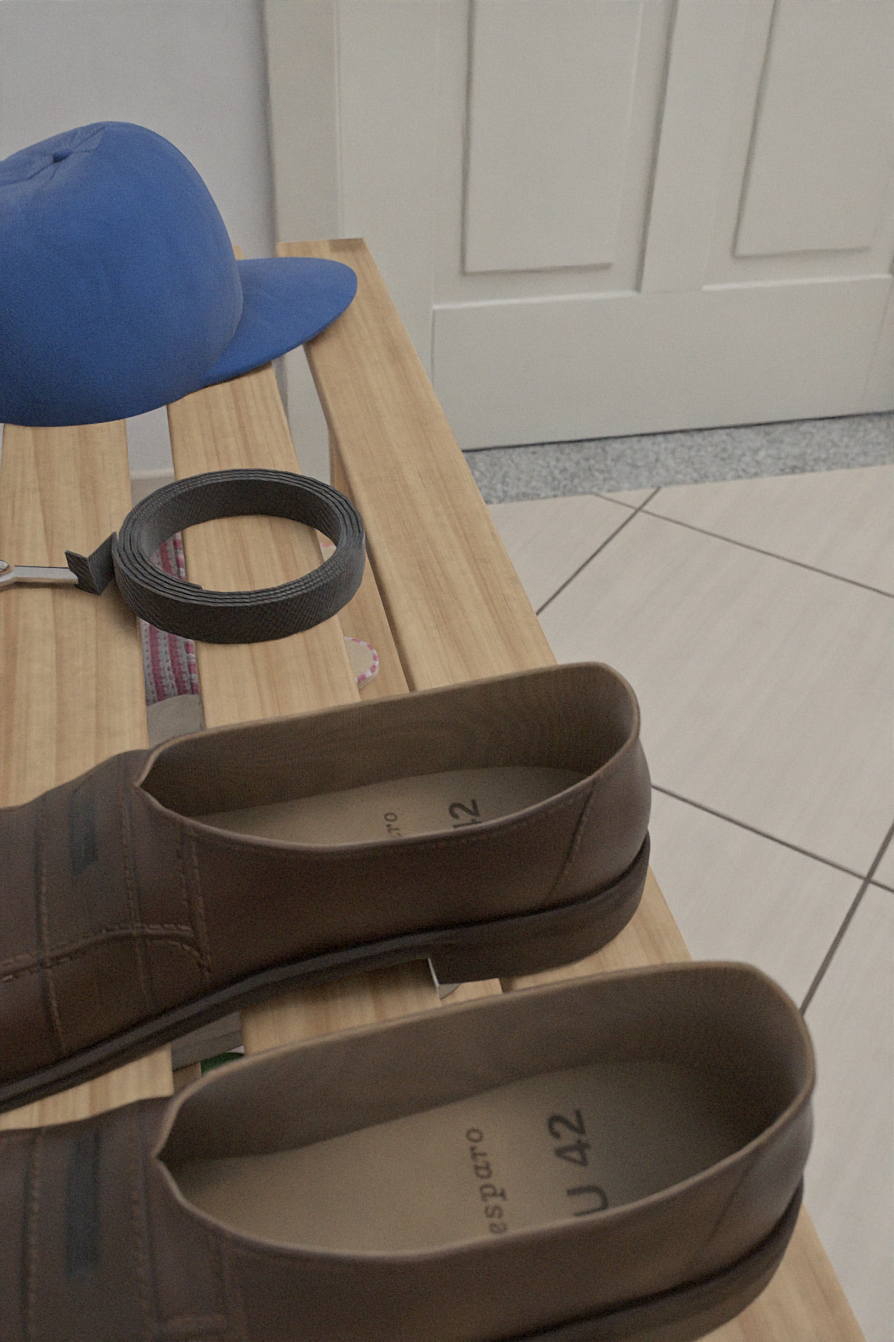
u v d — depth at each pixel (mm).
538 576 1441
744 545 1502
